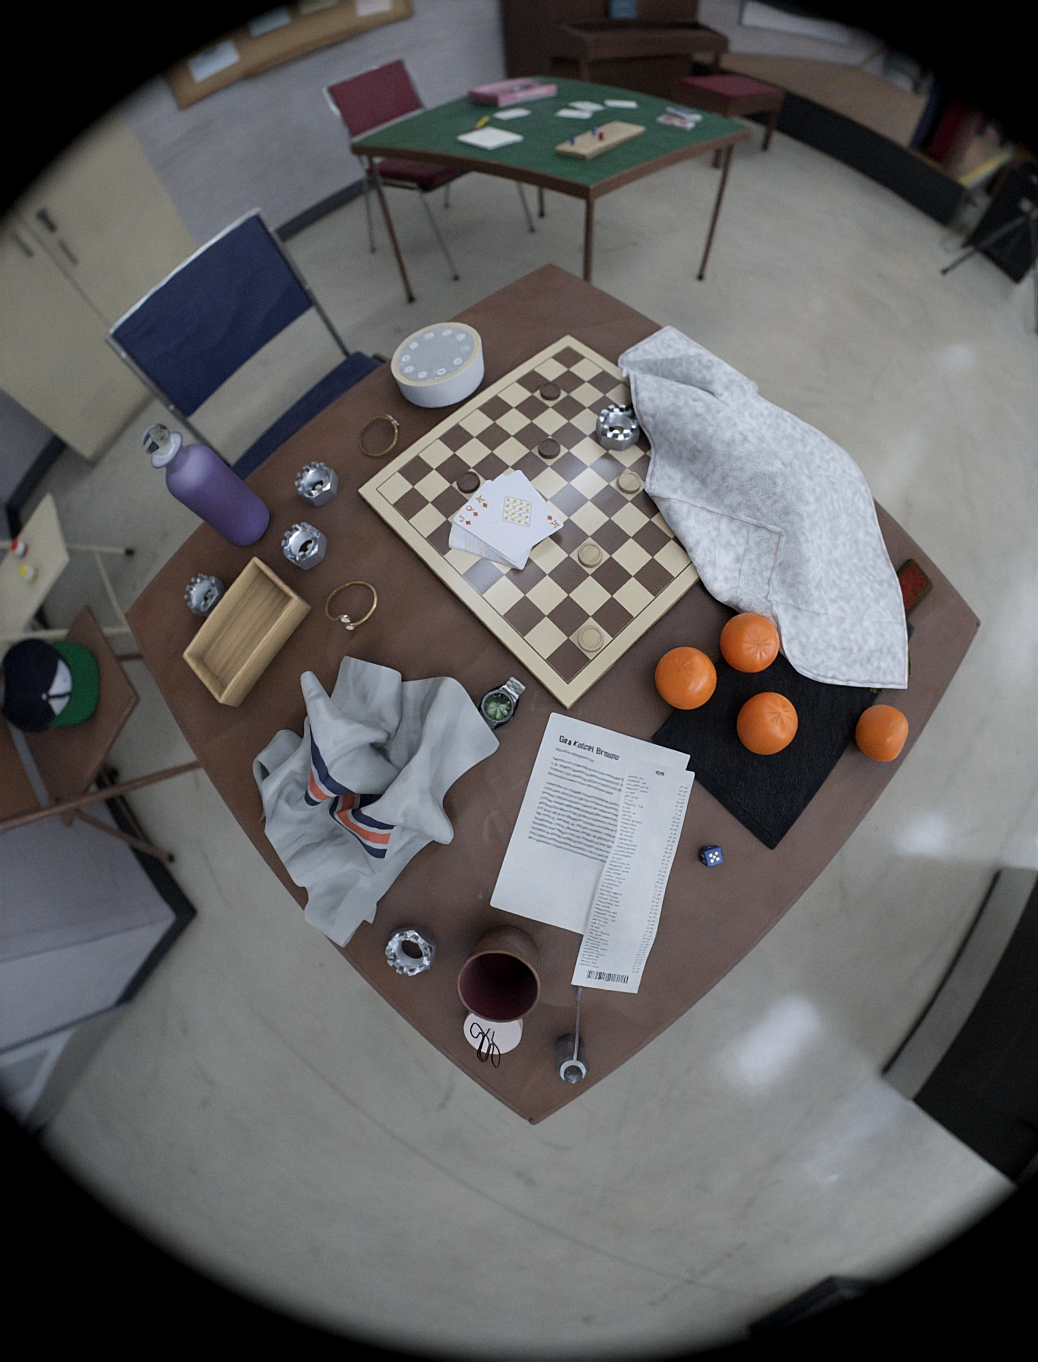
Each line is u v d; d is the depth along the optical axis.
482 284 1.582
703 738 0.515
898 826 1.157
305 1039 1.068
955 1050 0.789
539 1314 0.757
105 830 0.831
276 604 0.557
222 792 0.518
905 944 1.080
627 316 0.646
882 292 1.602
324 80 1.066
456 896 0.492
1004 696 1.217
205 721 0.535
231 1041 1.055
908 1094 0.817
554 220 1.683
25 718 0.695
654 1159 0.967
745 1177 0.926
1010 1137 0.419
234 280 0.674
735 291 1.564
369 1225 0.890
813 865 0.486
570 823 0.498
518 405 0.596
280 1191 0.910
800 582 0.522
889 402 1.449
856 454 1.396
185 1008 1.073
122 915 0.869
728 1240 0.847
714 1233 0.863
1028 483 1.386
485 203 1.736
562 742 0.522
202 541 0.586
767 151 1.946
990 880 1.098
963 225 1.893
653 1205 0.917
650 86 1.804
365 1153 0.977
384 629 0.552
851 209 1.792
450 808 0.511
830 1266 0.736
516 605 0.541
